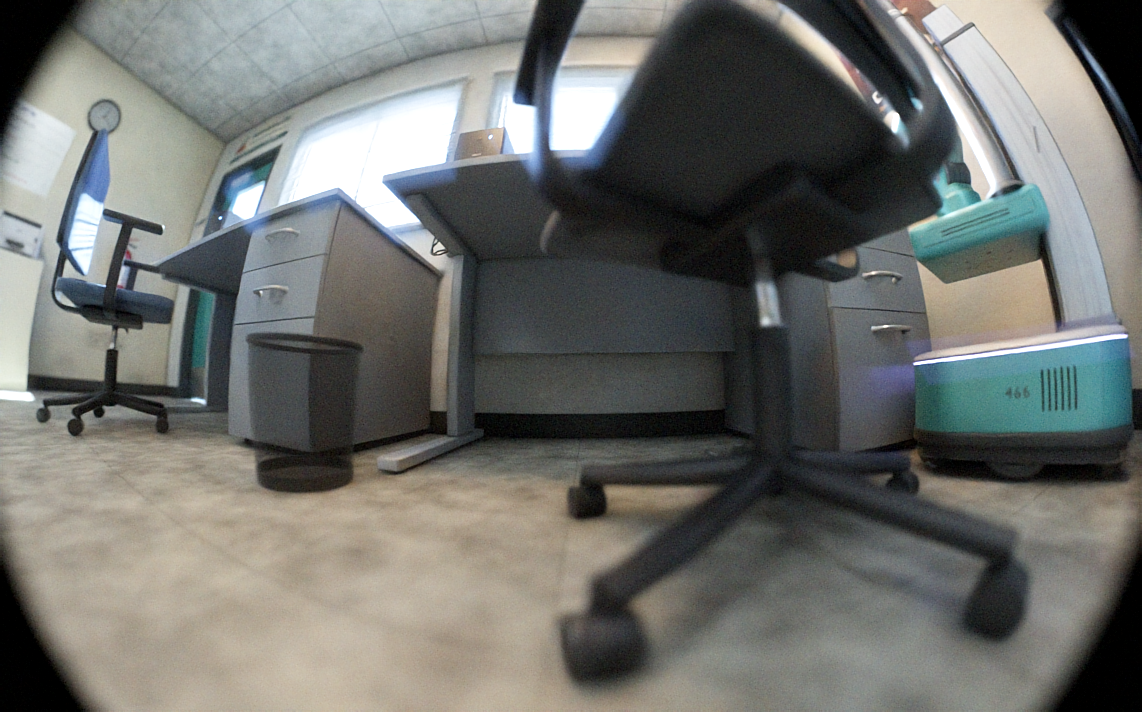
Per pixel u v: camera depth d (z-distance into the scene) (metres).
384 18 1.263
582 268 1.222
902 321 0.584
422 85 1.557
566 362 1.356
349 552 0.288
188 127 1.314
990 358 0.270
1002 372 0.246
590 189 0.276
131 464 0.278
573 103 1.492
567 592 0.263
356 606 0.197
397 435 1.080
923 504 0.152
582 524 0.439
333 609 0.184
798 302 0.738
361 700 0.103
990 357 0.270
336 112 1.595
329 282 0.716
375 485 0.555
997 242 0.256
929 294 0.804
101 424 0.391
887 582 0.171
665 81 0.180
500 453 0.980
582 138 1.467
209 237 0.728
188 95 1.086
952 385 0.341
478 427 1.339
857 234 0.262
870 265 0.607
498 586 0.269
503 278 1.235
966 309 0.631
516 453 0.987
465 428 1.110
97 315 0.368
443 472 0.711
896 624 0.119
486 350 1.204
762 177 0.251
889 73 0.189
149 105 0.835
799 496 0.449
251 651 0.102
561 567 0.313
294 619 0.154
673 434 1.292
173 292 1.574
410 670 0.141
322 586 0.211
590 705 0.126
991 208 0.243
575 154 0.654
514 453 0.986
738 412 1.120
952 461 0.387
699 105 0.194
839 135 0.185
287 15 0.953
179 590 0.114
